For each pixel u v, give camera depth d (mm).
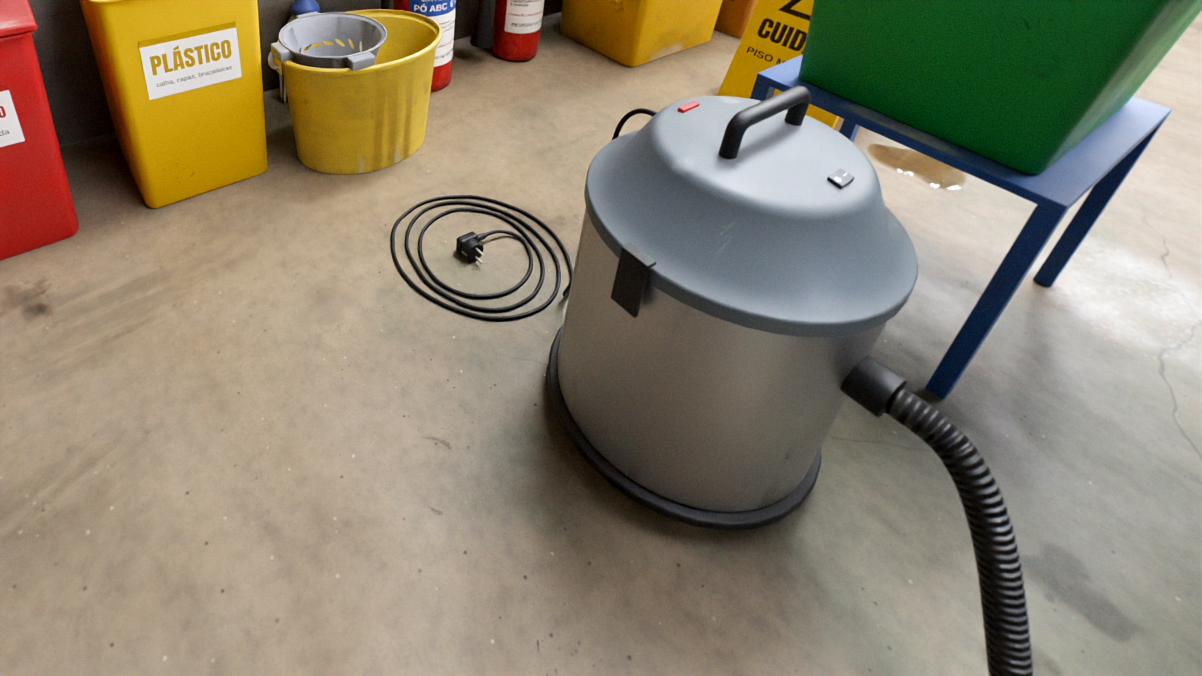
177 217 1288
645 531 800
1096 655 700
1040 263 1214
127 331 1048
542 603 733
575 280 838
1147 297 1145
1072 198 801
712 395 682
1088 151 892
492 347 1032
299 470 859
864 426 925
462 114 1642
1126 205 1367
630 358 731
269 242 1231
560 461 875
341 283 1144
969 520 608
